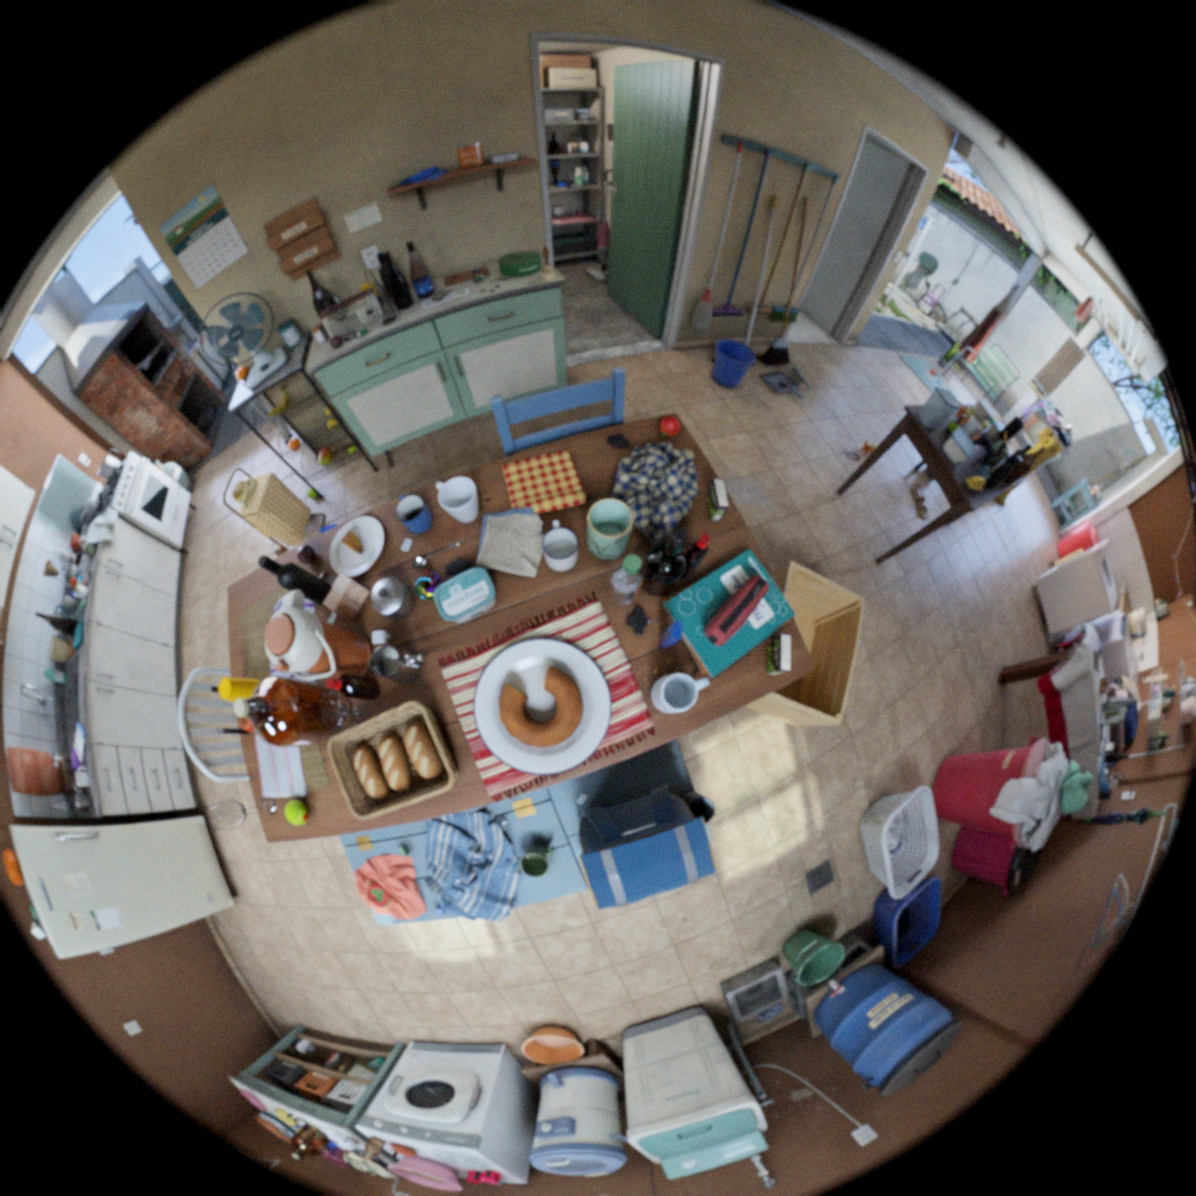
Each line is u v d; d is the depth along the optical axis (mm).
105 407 966
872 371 2226
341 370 1192
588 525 796
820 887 1236
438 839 983
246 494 1305
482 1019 1066
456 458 1922
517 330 1374
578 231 2497
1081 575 982
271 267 767
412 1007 1068
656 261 1658
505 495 958
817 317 2333
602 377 2082
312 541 944
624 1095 724
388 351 1221
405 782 724
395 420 1597
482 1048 950
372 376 1301
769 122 479
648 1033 940
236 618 884
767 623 805
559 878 953
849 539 1743
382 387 1380
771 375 2106
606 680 817
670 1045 812
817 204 973
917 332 2651
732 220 1186
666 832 691
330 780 757
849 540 1741
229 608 895
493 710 793
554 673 762
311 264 868
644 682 817
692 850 669
